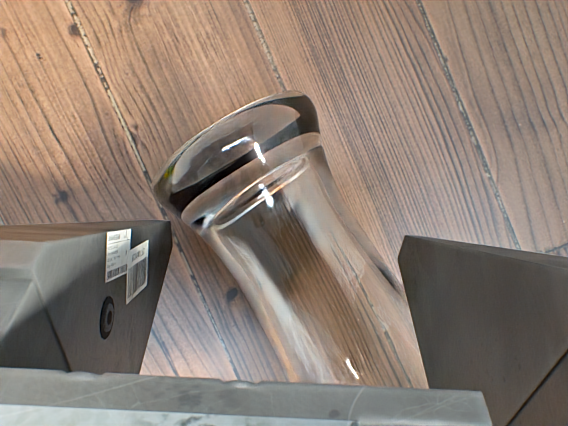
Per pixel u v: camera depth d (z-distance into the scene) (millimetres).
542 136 193
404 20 190
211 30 190
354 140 193
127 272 107
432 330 128
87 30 190
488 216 195
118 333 104
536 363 80
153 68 191
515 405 85
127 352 112
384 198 194
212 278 196
